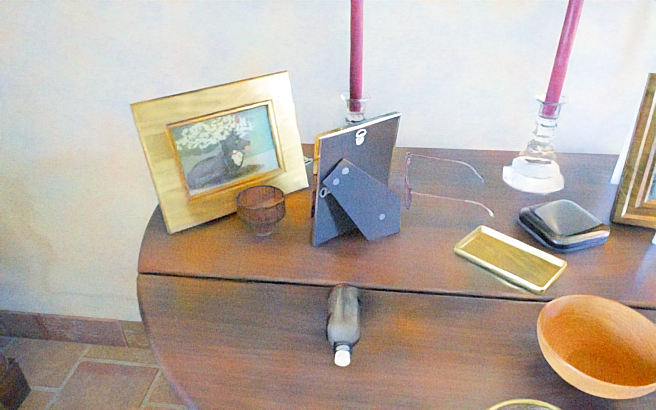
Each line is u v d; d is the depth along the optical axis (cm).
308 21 89.4
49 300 142.6
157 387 136.0
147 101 66.1
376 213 68.4
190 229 73.9
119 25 94.4
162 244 70.9
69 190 118.7
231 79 97.6
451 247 68.7
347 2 86.7
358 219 67.5
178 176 70.7
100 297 138.9
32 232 128.2
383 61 91.7
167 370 52.2
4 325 150.2
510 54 88.1
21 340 151.8
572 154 91.7
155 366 142.2
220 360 52.9
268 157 78.7
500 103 93.2
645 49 84.7
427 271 64.4
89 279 135.4
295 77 95.6
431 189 82.1
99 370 141.3
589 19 83.2
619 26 83.2
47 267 134.9
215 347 54.5
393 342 54.5
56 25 96.1
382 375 50.8
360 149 63.3
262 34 91.8
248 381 50.6
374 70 92.8
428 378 50.4
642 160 68.8
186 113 69.2
